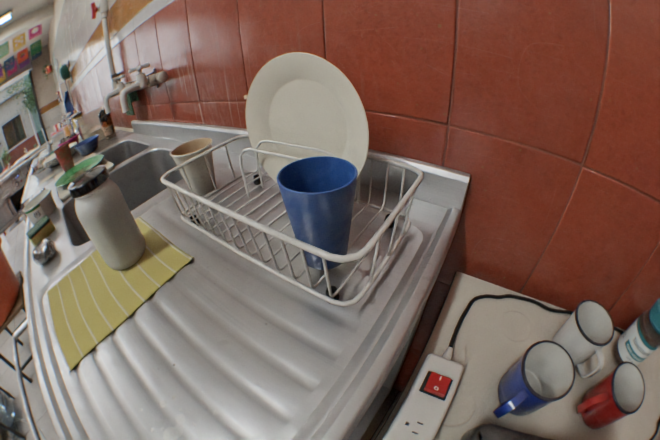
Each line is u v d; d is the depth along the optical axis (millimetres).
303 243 225
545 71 231
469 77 295
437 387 260
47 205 454
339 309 276
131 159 688
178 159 417
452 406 271
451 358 327
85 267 323
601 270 299
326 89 312
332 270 320
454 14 253
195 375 212
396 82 355
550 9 178
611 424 164
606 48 159
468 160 362
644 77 137
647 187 198
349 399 192
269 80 340
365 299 286
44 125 3379
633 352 205
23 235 1914
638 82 148
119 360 211
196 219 395
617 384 192
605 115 205
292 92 340
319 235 252
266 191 477
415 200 423
